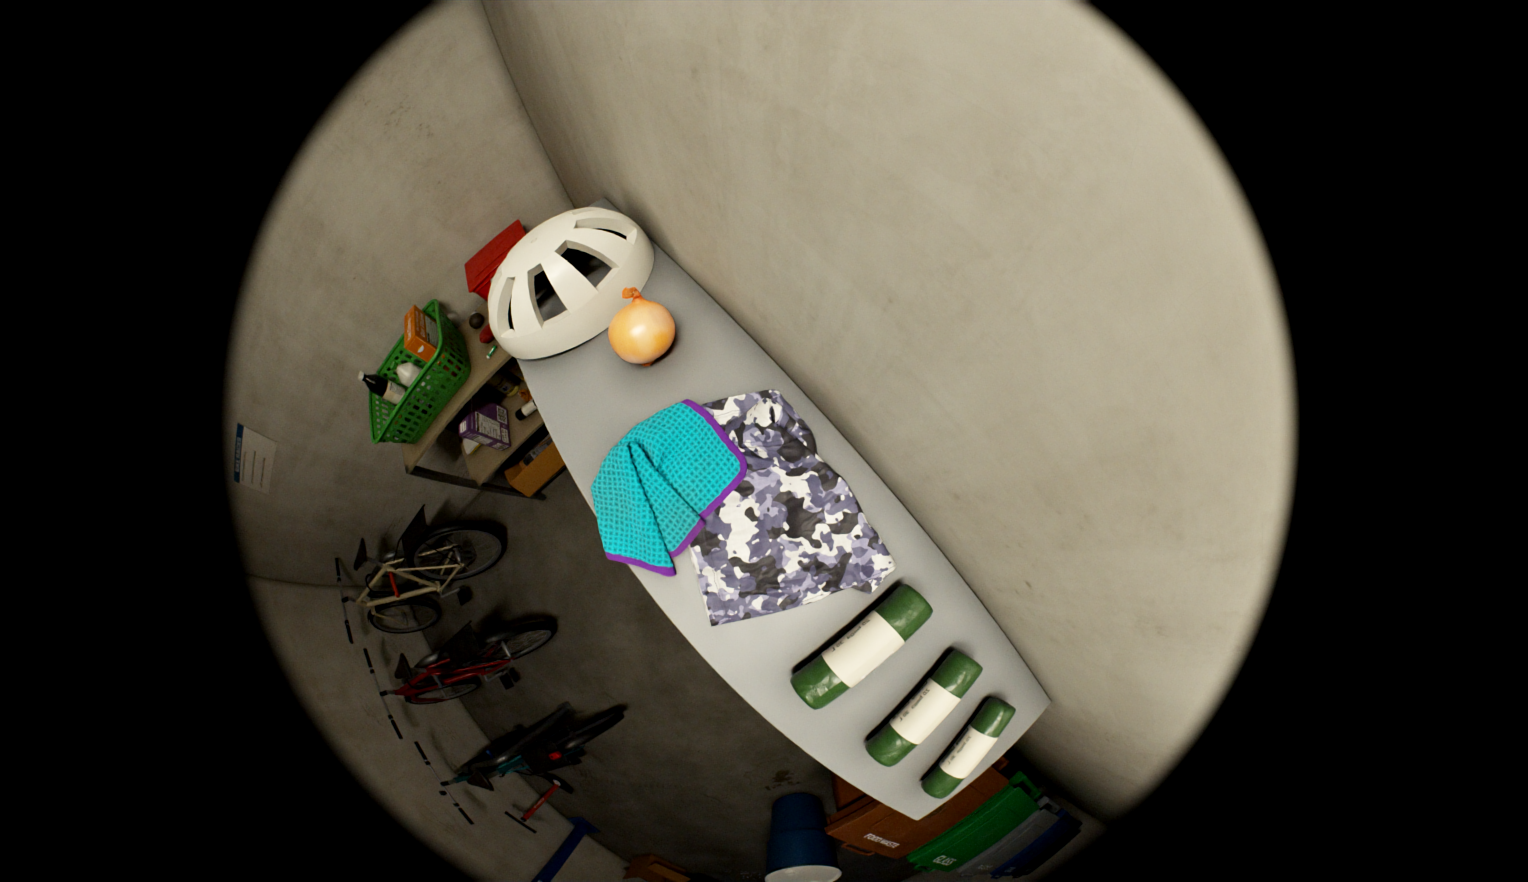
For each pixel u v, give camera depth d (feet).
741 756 4.226
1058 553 0.492
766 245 0.754
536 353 1.214
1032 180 0.199
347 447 2.183
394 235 1.495
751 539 1.087
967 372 0.498
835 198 0.469
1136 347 0.195
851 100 0.288
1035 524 0.531
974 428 0.566
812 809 3.290
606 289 1.211
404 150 0.914
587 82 0.663
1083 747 0.556
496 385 3.784
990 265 0.330
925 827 1.356
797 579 1.048
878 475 1.162
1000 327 0.380
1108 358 0.241
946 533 0.954
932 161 0.285
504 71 1.059
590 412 1.234
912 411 0.726
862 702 0.908
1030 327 0.333
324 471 1.810
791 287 0.807
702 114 0.511
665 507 1.081
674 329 1.200
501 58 0.894
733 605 1.027
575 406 1.242
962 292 0.402
